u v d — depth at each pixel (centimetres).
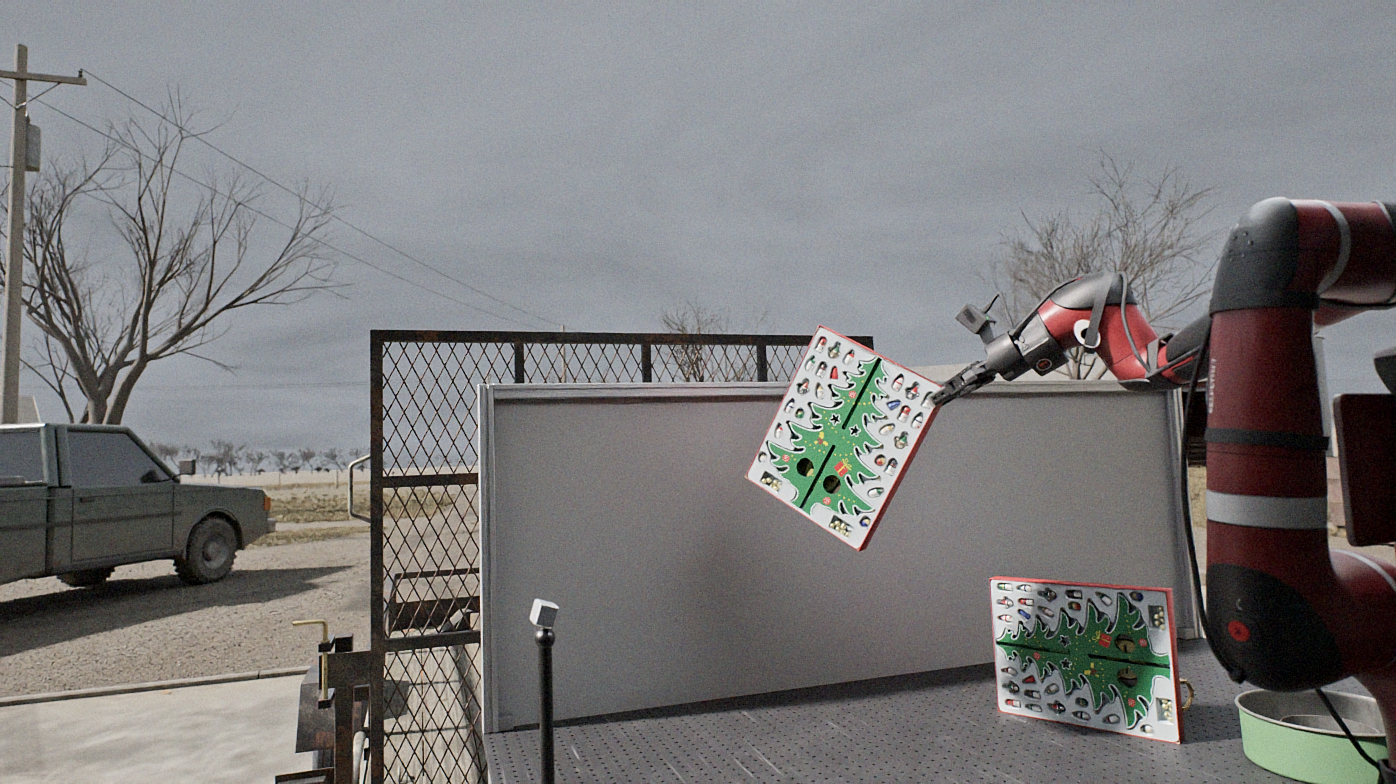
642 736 162.1
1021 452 217.3
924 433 146.9
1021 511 215.5
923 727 161.2
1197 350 112.4
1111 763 139.4
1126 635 155.1
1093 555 221.3
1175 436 230.9
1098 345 129.0
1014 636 169.1
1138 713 153.1
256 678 523.3
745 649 188.7
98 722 443.0
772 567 192.7
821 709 175.0
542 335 223.3
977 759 143.5
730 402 193.4
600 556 180.5
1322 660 82.9
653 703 181.0
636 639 181.2
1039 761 141.5
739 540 190.8
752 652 189.2
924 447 208.4
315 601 827.8
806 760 146.0
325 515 2355.2
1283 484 83.3
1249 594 84.8
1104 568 222.0
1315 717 141.9
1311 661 82.9
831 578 197.0
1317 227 84.5
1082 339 129.0
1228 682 183.5
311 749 263.3
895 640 200.7
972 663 206.7
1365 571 89.4
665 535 185.5
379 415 208.4
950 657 204.9
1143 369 124.4
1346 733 96.7
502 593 173.5
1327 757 126.3
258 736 409.1
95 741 410.7
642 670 181.0
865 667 197.5
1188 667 196.9
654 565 184.1
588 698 176.8
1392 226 85.6
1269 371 84.1
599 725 169.9
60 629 741.7
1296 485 83.0
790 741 156.1
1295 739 129.3
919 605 203.6
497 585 173.3
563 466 179.9
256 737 407.6
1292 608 82.8
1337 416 88.0
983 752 147.1
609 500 182.3
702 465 189.8
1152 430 231.6
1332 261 84.3
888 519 203.3
